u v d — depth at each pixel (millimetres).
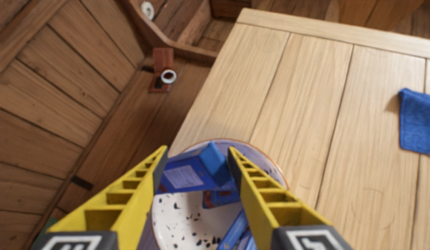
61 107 758
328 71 532
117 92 962
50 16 638
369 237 380
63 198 815
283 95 522
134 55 992
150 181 125
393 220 385
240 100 533
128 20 911
